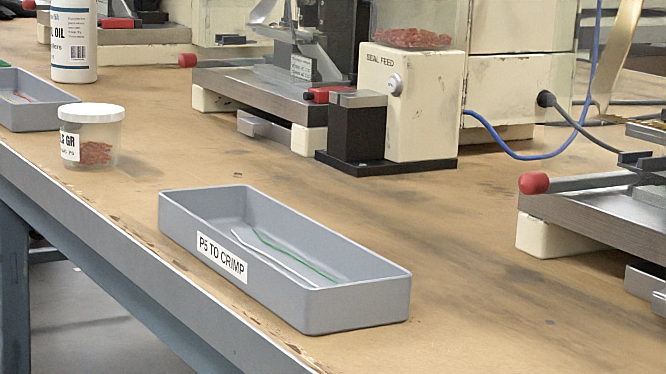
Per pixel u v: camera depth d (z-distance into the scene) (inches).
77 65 65.80
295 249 37.08
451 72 48.63
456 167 50.00
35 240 136.46
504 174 49.58
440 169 49.58
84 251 46.76
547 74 53.49
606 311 33.25
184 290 34.34
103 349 105.61
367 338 30.38
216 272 34.99
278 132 53.11
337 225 40.63
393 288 31.09
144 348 106.32
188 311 34.22
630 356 30.08
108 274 44.52
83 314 113.90
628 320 32.72
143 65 74.26
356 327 30.81
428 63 47.91
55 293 119.29
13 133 52.62
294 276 34.63
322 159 49.72
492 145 55.39
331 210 42.52
